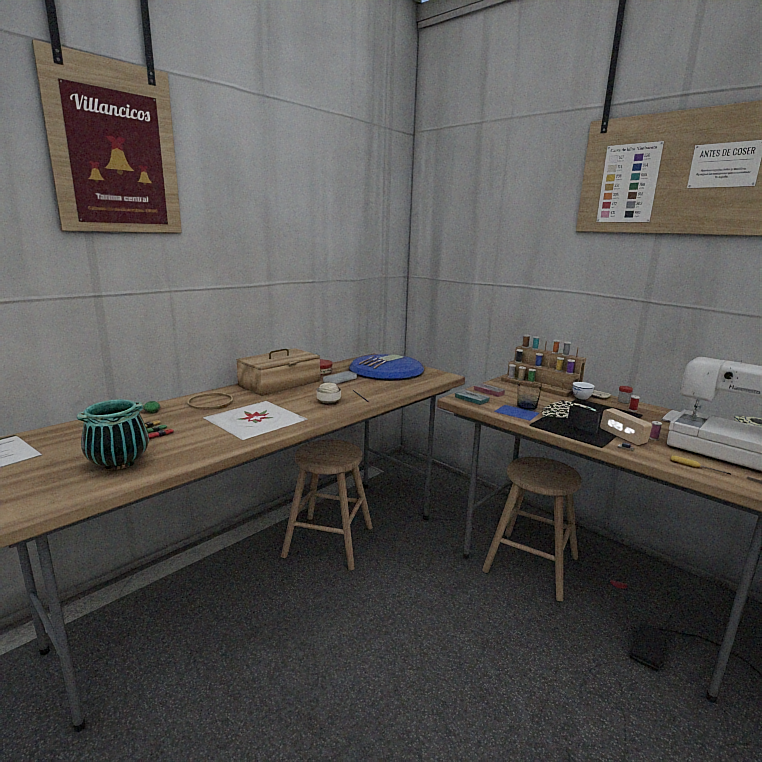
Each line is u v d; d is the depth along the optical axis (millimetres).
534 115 2196
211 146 1890
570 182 2143
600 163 2032
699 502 2036
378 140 2502
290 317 2348
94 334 1739
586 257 2158
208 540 2221
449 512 2500
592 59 1991
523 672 1599
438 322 2792
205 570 2029
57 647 1348
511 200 2349
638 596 1953
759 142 1673
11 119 1448
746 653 1698
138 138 1686
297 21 2037
